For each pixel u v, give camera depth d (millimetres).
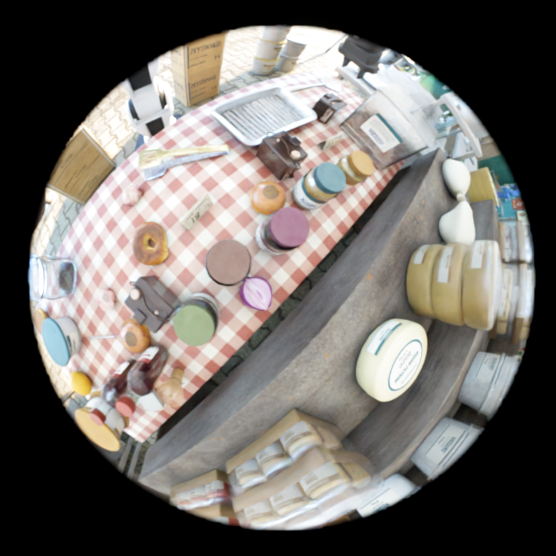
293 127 415
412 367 298
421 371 345
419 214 384
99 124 669
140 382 234
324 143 493
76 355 287
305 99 468
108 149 774
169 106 449
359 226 1362
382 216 466
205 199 370
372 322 341
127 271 355
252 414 278
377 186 559
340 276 408
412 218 373
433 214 410
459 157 457
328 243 505
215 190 412
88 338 310
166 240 374
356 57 181
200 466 245
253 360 399
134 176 340
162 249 365
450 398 252
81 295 304
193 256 407
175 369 392
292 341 351
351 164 378
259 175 442
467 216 335
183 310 283
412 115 322
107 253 333
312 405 312
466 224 336
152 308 310
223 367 1153
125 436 857
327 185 349
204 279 417
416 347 295
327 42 1306
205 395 936
